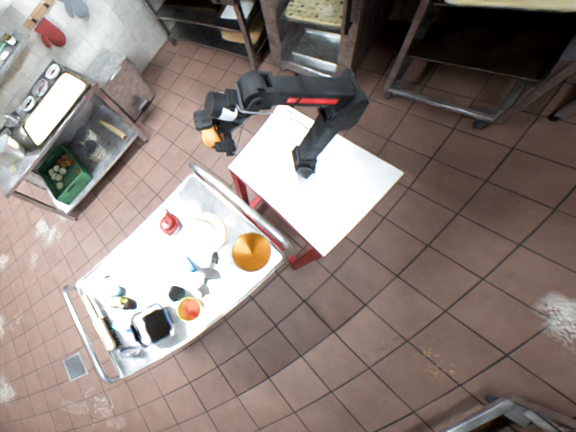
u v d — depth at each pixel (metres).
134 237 0.968
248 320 0.861
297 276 0.746
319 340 0.533
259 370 0.683
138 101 2.052
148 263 0.863
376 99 0.581
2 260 2.956
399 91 0.443
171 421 0.857
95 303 0.966
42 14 1.808
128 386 1.189
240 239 0.516
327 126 0.302
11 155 1.845
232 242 0.629
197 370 0.935
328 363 0.459
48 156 2.491
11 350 2.154
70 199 2.178
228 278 0.590
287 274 0.794
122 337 0.790
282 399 0.529
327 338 0.509
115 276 0.956
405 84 0.459
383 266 0.427
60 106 1.739
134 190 1.929
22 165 1.860
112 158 2.023
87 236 2.128
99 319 0.856
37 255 2.525
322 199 0.419
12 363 2.054
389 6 0.440
